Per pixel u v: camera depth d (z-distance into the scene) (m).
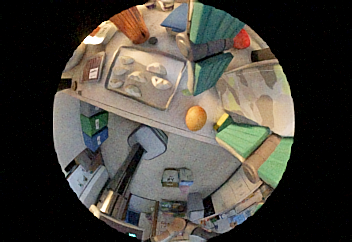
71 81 0.195
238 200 0.899
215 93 0.243
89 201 0.585
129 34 0.123
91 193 0.781
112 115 1.132
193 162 1.393
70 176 0.894
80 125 0.740
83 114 0.664
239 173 1.336
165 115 0.270
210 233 0.097
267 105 0.071
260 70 0.059
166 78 0.230
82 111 0.649
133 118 0.274
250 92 0.102
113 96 0.248
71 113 0.523
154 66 0.190
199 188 1.745
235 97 0.157
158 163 1.410
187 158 1.360
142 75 0.210
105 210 0.190
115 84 0.209
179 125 0.280
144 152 0.966
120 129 1.206
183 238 0.730
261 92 0.075
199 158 1.362
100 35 0.115
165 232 0.172
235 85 0.138
